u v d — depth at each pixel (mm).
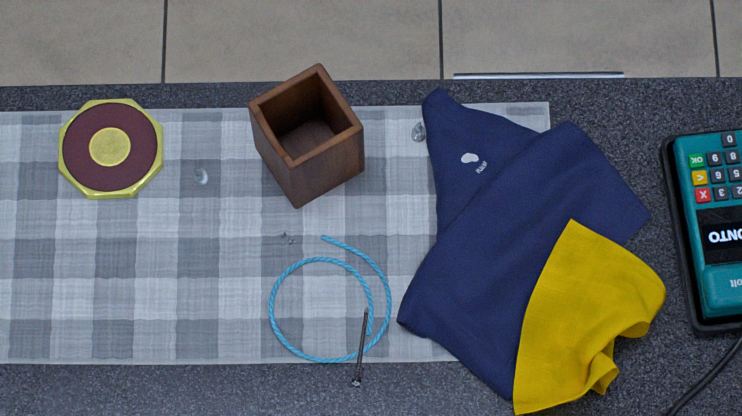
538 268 1719
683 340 1703
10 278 1736
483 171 1754
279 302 1723
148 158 1765
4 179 1770
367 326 1713
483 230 1726
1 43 2840
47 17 2853
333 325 1714
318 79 1702
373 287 1725
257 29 2838
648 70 2802
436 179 1749
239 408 1690
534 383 1685
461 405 1687
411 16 2840
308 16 2844
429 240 1740
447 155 1752
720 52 2810
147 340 1713
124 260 1740
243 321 1717
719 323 1695
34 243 1747
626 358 1699
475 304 1705
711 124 1776
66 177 1763
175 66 2820
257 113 1679
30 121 1790
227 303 1723
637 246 1735
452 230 1719
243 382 1699
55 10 2857
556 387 1686
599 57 2811
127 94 1799
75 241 1747
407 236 1742
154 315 1721
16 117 1792
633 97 1787
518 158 1747
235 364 1704
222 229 1748
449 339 1697
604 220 1742
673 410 1674
